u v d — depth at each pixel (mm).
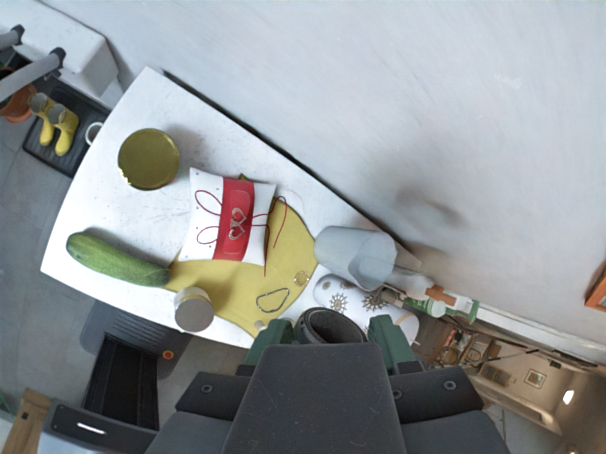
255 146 396
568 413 2032
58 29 197
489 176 215
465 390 54
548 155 139
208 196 325
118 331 775
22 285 681
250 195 356
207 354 1248
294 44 183
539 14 62
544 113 112
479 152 194
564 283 303
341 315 148
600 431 817
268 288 449
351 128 279
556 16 56
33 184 681
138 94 285
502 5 72
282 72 231
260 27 175
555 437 1748
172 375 1147
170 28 209
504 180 205
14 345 637
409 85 171
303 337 118
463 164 226
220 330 412
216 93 341
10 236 634
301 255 474
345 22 139
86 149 799
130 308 325
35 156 654
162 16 189
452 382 58
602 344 442
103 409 441
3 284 616
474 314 435
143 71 280
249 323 438
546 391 3381
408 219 481
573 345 915
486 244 374
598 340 436
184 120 330
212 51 235
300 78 229
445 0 89
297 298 485
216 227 329
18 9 134
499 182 213
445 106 170
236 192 333
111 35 249
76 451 164
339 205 505
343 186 495
